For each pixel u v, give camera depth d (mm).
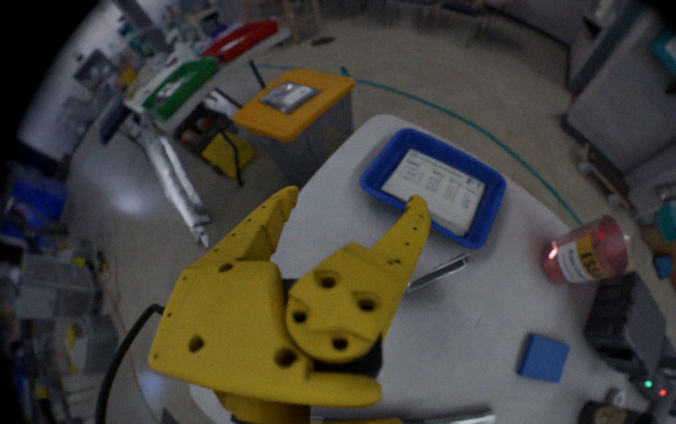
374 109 1278
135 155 1483
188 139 1178
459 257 178
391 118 377
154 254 1167
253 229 74
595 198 1109
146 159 1420
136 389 964
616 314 218
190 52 488
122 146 1618
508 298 306
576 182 1136
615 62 455
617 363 216
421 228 82
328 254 329
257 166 1230
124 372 991
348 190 348
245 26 529
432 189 333
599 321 252
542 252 317
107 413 890
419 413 281
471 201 327
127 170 1444
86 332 767
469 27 1661
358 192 346
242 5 1106
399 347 302
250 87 1458
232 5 1020
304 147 717
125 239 1229
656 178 656
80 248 1048
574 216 1087
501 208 333
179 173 670
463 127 1228
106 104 701
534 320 297
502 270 315
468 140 1204
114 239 1249
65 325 1108
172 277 1121
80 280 885
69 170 2190
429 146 338
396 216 336
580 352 278
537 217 328
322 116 669
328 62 1457
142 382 978
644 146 696
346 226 336
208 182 1241
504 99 1298
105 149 1757
